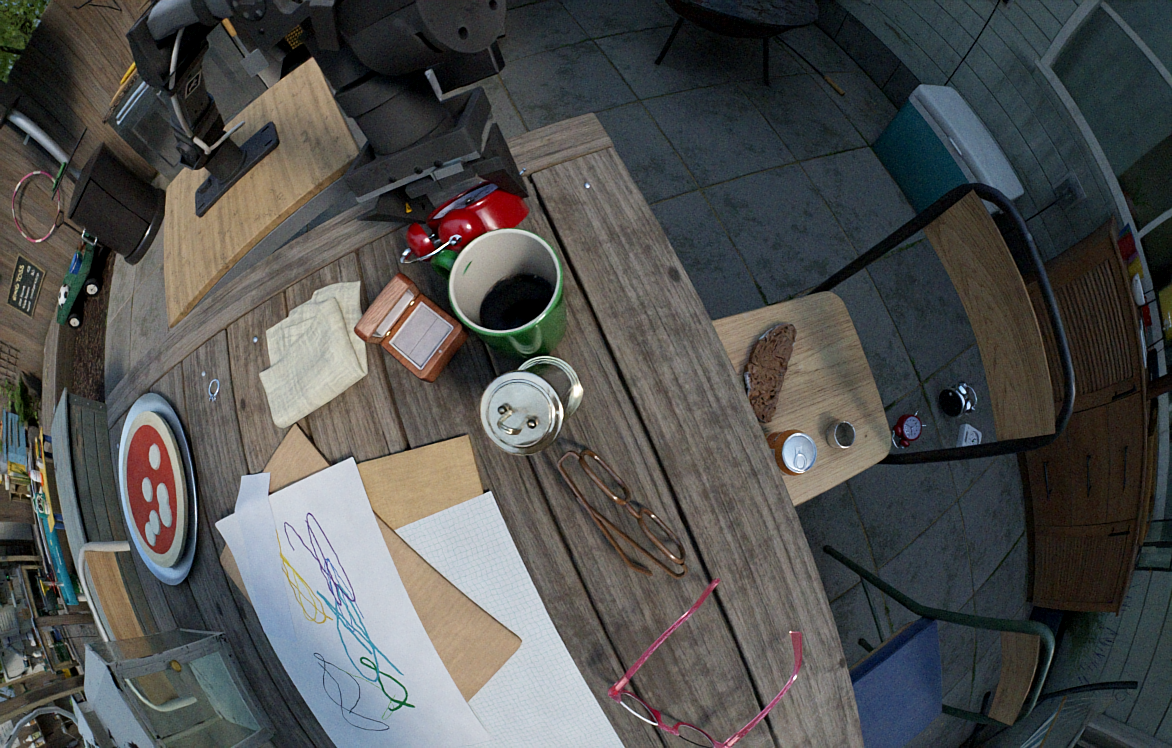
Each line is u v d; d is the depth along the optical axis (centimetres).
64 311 91.1
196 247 41.8
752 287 114.8
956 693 81.4
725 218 119.7
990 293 37.6
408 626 29.0
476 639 29.1
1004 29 43.6
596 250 36.8
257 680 27.3
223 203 43.2
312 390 32.3
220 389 34.3
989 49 62.4
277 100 47.5
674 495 33.3
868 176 124.8
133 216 104.1
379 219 27.8
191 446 33.2
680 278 36.2
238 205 42.9
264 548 30.3
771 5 91.2
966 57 78.8
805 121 129.6
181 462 31.5
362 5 11.6
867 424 61.4
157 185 133.6
